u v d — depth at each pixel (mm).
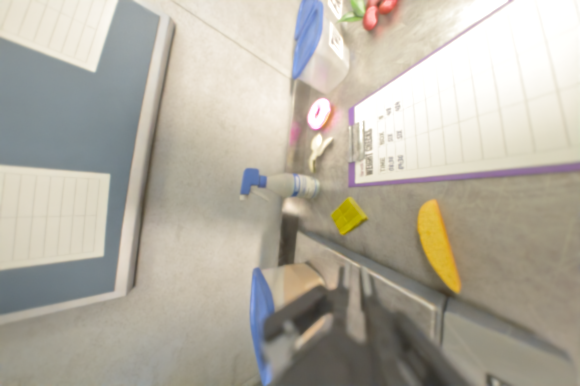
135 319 262
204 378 334
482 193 142
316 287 105
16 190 176
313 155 415
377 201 247
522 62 124
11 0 170
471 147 150
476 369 110
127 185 242
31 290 184
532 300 110
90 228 216
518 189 123
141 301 267
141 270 268
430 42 196
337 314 79
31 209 183
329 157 381
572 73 103
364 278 117
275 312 83
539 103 115
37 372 196
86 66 210
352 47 344
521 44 126
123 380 250
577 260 97
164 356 288
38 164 187
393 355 59
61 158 199
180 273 307
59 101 197
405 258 198
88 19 210
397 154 221
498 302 125
